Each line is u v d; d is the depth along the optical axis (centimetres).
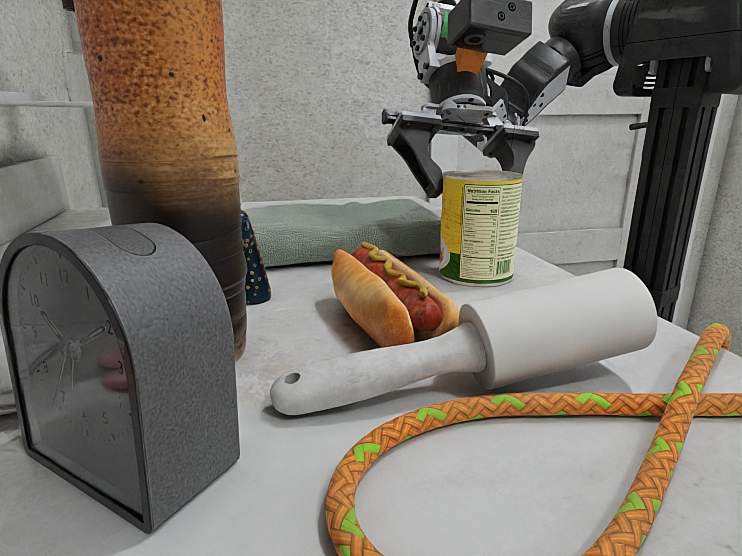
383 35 112.7
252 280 42.7
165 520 20.4
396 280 35.5
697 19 60.5
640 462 23.7
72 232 19.5
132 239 20.2
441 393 29.4
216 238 29.0
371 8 110.4
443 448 24.6
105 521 20.4
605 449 24.6
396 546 19.1
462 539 19.4
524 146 52.5
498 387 28.4
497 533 19.7
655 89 68.0
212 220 28.5
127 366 17.7
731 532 19.9
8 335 22.5
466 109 50.6
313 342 36.0
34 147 78.2
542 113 134.2
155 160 26.0
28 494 21.9
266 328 38.3
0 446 25.0
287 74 110.5
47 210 76.5
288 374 27.4
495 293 45.6
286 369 32.1
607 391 29.7
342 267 39.6
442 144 122.3
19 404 23.4
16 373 23.1
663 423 24.4
